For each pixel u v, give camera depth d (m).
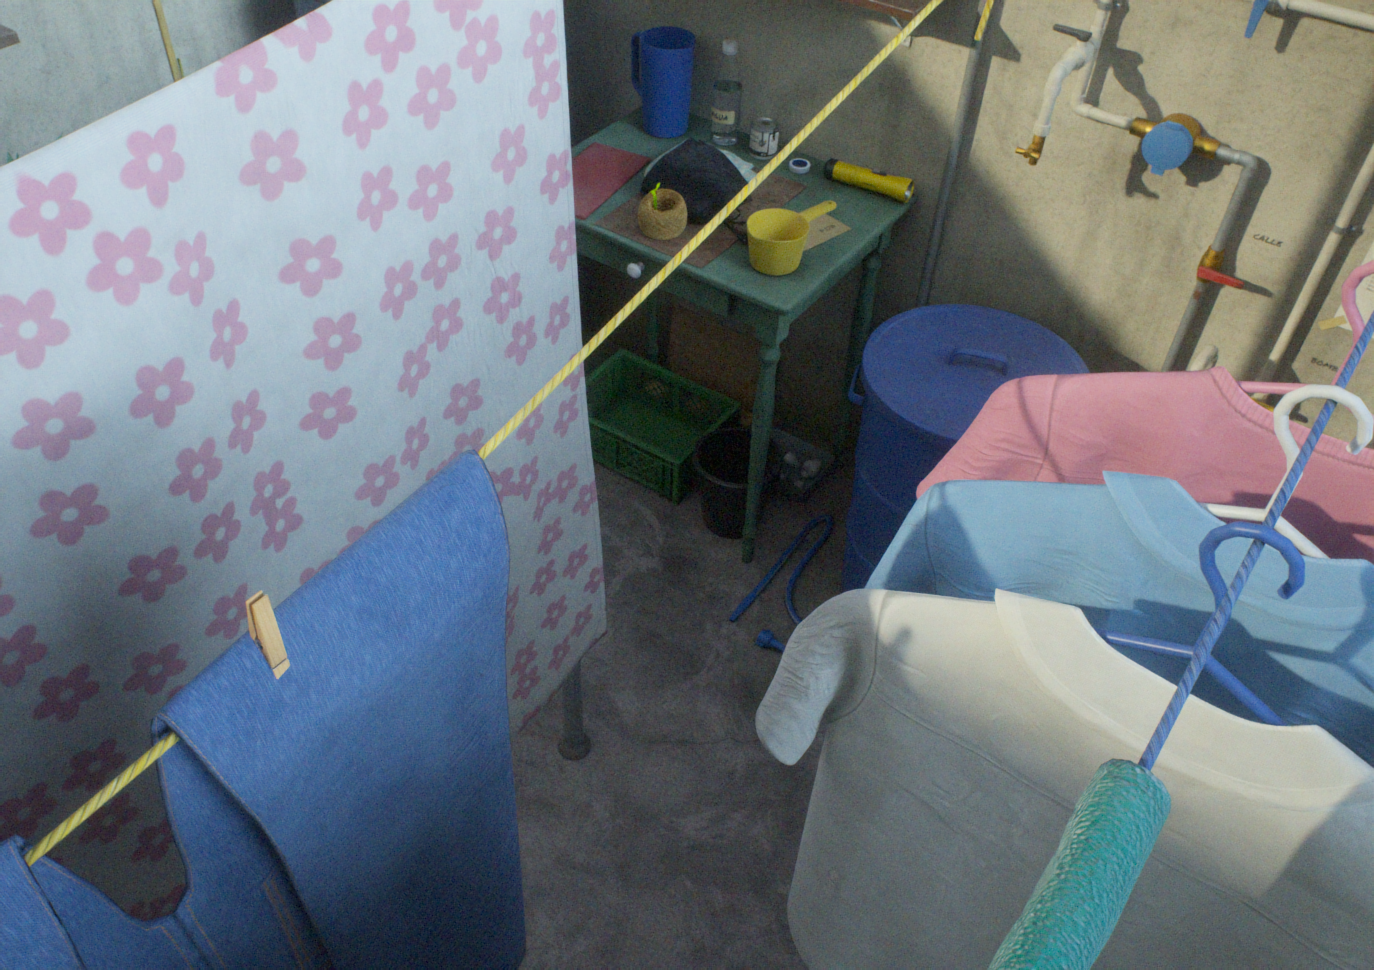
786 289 2.352
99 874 1.209
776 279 2.376
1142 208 2.356
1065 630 0.731
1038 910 0.471
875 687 0.873
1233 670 0.836
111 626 1.062
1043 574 0.883
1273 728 0.676
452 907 0.905
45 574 0.981
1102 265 2.477
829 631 0.875
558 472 1.611
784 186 2.635
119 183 0.870
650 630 2.770
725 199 2.504
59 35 2.428
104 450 0.955
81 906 0.618
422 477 1.357
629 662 2.702
